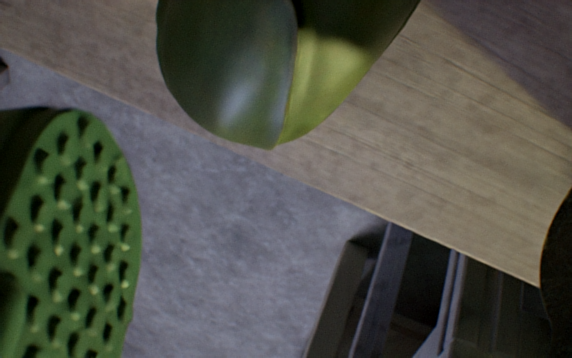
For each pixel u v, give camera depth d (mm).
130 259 72
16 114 56
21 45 238
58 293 54
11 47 241
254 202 1675
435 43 178
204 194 1725
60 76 1581
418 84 190
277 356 2274
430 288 1686
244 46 126
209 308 2183
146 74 226
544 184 200
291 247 1762
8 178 50
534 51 168
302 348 2165
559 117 180
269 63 127
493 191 210
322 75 135
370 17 123
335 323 1465
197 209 1785
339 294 1526
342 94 148
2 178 50
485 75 180
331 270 1777
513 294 333
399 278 891
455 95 188
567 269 163
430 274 1643
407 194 225
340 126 213
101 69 232
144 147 1669
